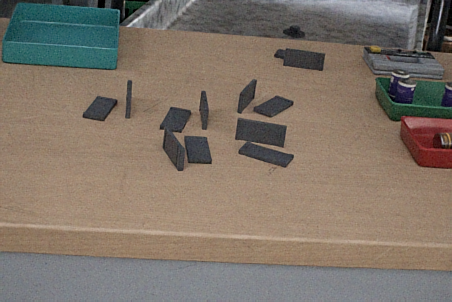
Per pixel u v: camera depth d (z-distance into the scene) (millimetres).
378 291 1011
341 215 987
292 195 1016
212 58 1391
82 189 972
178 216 944
